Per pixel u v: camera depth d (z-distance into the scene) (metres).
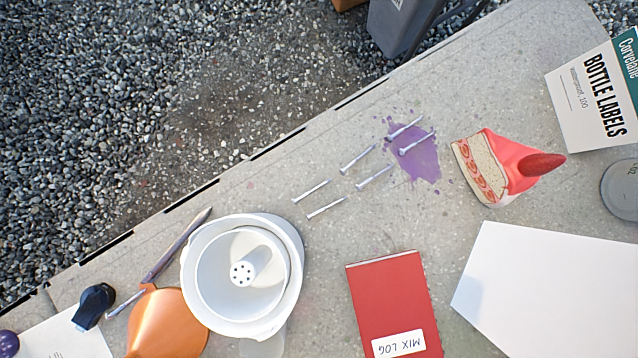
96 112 1.042
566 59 0.276
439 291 0.261
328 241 0.264
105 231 0.997
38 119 1.024
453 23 1.052
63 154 1.012
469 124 0.271
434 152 0.269
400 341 0.246
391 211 0.266
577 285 0.152
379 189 0.267
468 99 0.273
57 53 1.037
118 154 1.020
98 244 0.996
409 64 0.276
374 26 0.968
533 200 0.267
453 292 0.261
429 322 0.248
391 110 0.272
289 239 0.185
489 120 0.272
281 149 0.269
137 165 1.018
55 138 1.013
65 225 0.994
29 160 1.009
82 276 0.260
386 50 1.000
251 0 1.061
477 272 0.242
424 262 0.263
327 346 0.258
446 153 0.270
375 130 0.270
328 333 0.258
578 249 0.161
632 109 0.205
